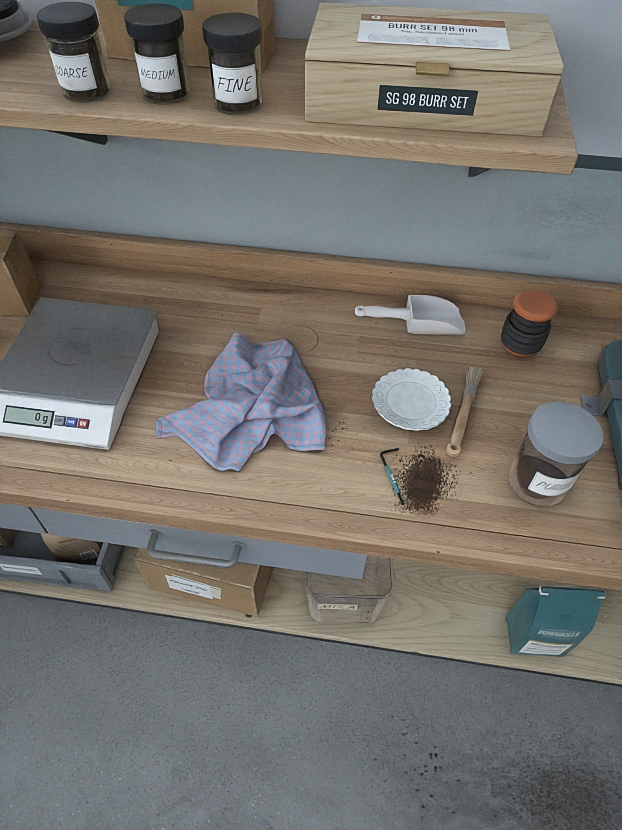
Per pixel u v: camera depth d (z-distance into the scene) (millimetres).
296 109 755
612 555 871
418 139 713
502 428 1008
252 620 1355
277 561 1031
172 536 1016
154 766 1356
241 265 1201
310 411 1004
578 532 893
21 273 1129
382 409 1000
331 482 942
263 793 1326
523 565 863
